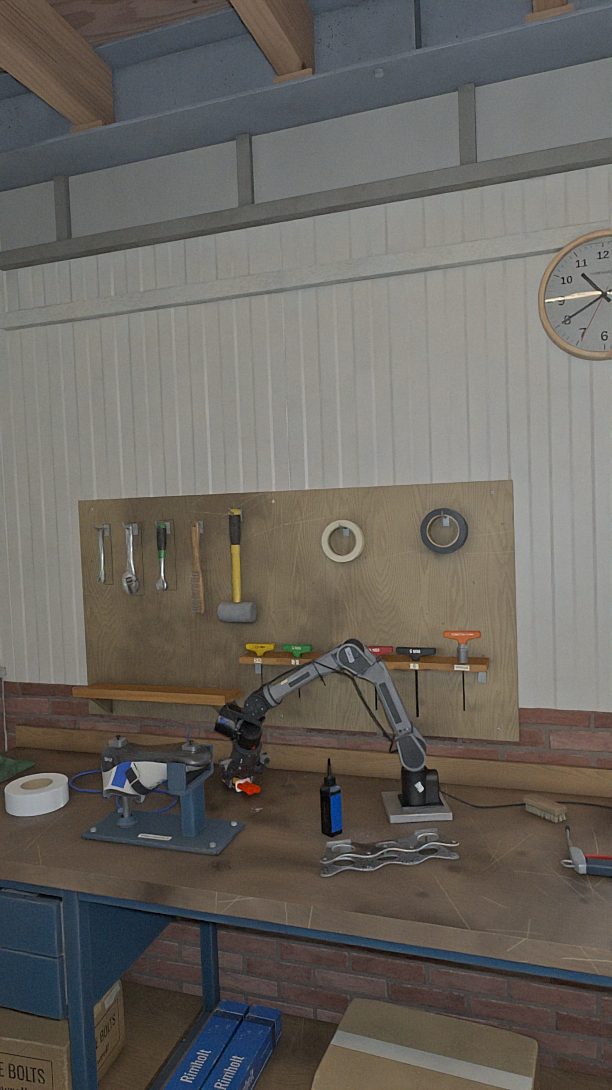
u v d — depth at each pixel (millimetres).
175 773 1602
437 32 1758
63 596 2328
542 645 1862
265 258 2045
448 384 1901
